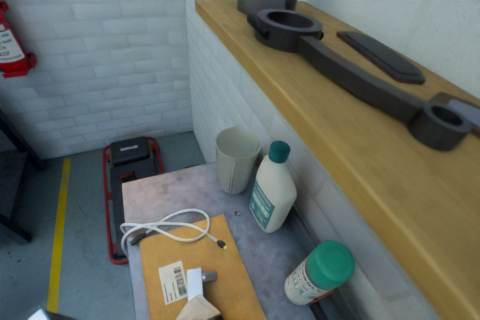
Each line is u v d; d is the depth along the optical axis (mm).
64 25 1134
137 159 1599
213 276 459
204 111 1435
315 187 520
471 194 122
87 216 1383
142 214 560
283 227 581
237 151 991
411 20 259
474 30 207
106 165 1668
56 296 1076
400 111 159
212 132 1349
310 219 568
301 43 213
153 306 427
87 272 1171
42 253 1202
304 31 213
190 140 1947
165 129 1902
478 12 201
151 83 1568
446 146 142
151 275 464
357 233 423
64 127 1526
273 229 554
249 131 816
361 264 429
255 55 213
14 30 1060
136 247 504
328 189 478
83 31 1189
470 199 119
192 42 1335
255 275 494
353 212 424
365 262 417
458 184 126
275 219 510
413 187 121
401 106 157
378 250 383
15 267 1135
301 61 216
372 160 132
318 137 146
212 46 993
